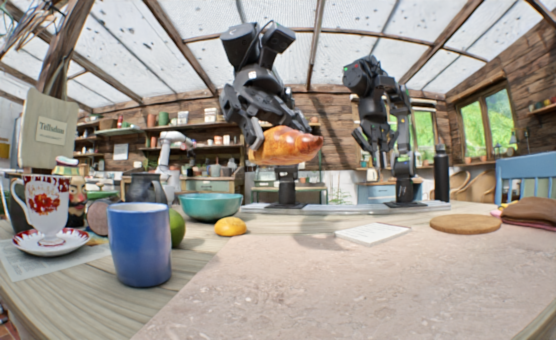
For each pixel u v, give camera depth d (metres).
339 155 2.900
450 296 0.138
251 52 0.319
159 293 0.184
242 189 2.889
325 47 2.131
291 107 0.685
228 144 2.785
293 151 0.218
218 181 2.357
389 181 2.620
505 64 1.402
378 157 0.460
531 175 0.368
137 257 0.185
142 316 0.136
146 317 0.136
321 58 2.351
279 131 0.235
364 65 0.461
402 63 2.250
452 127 2.731
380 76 0.406
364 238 0.365
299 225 0.556
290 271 0.265
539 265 0.098
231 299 0.190
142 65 2.253
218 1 1.454
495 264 0.157
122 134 3.169
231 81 2.914
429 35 1.632
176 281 0.219
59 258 0.191
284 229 0.515
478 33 1.324
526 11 0.682
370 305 0.163
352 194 2.843
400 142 0.684
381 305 0.159
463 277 0.162
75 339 0.075
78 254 0.226
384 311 0.148
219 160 3.005
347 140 2.908
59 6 0.880
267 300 0.191
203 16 1.616
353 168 2.871
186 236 0.426
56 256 0.192
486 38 1.336
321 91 2.959
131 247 0.183
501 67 1.485
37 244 0.184
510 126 6.598
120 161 3.130
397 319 0.132
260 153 0.245
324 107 2.968
